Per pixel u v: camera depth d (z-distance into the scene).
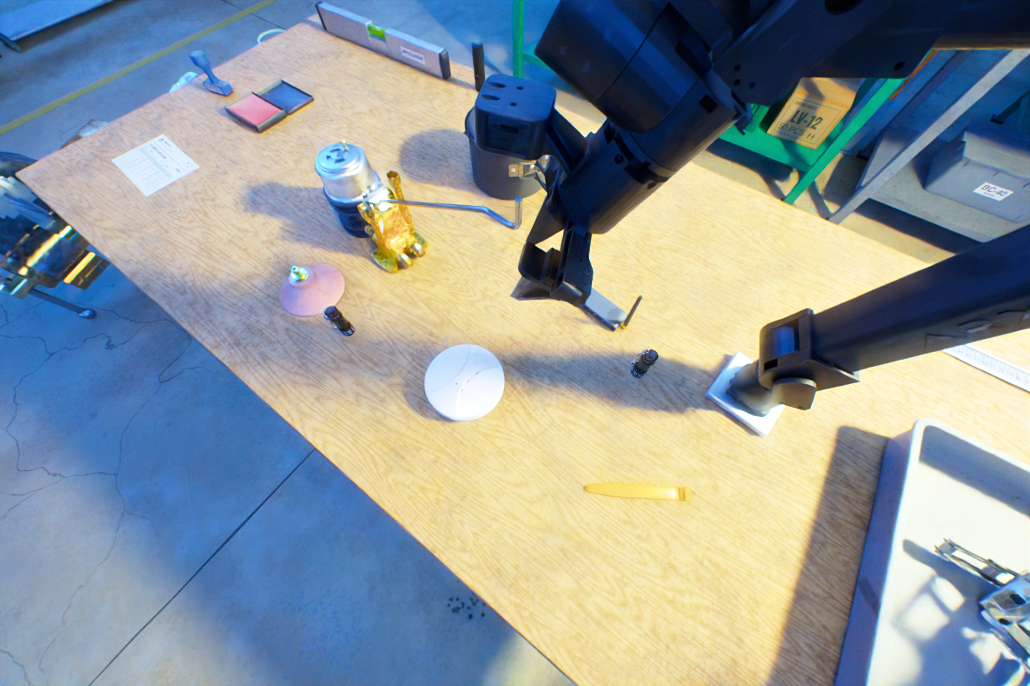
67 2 2.606
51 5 2.588
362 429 0.462
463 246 0.590
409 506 0.423
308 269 0.527
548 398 0.478
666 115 0.188
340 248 0.590
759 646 0.365
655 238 0.594
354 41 0.855
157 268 0.575
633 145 0.205
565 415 0.468
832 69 0.150
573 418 0.466
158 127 0.727
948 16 0.128
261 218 0.619
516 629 0.373
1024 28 0.128
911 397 0.475
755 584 0.387
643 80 0.173
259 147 0.699
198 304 0.545
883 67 0.145
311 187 0.651
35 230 1.270
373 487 0.432
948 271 0.254
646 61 0.168
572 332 0.520
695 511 0.418
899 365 0.495
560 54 0.175
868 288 0.549
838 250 0.581
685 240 0.592
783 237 0.593
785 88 0.155
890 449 0.435
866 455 0.444
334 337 0.519
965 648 0.361
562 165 0.236
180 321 0.532
